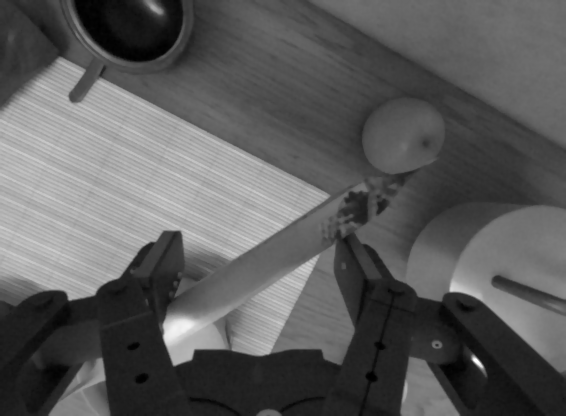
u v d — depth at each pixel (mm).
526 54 244
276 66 307
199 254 314
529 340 209
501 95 305
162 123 301
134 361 62
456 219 241
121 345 66
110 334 69
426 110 258
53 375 86
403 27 280
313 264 324
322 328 332
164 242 120
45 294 86
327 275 328
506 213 208
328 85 312
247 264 115
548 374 68
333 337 334
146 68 227
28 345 73
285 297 324
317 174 319
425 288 239
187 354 279
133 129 300
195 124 306
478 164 331
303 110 313
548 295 173
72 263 305
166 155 304
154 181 305
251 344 325
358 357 65
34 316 80
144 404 54
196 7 297
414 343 93
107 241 306
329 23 308
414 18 263
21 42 262
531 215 207
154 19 277
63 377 85
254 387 64
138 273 101
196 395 62
